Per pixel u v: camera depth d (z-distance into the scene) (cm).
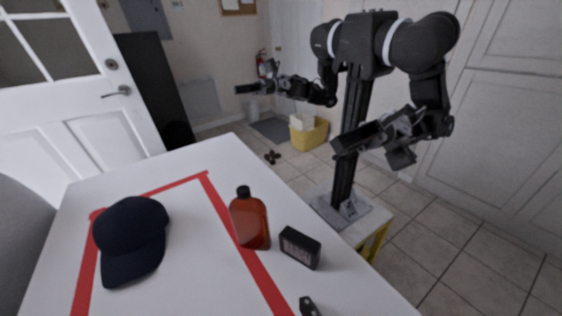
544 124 100.9
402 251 125.8
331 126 231.1
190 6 216.2
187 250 55.3
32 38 167.8
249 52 273.9
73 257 55.6
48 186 118.6
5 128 98.6
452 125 52.5
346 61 57.3
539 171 107.7
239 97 295.9
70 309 45.1
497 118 114.2
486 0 101.5
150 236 53.8
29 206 63.4
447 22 40.7
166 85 194.5
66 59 183.9
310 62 225.0
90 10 96.5
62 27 174.1
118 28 193.5
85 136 117.6
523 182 115.1
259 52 272.7
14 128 100.3
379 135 35.9
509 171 118.3
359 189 172.3
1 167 104.2
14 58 167.4
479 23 106.4
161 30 208.8
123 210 52.3
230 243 56.3
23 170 109.4
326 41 61.6
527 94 101.8
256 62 276.9
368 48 50.5
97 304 45.6
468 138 128.7
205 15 227.3
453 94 126.1
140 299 45.9
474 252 122.4
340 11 169.8
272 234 57.9
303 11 206.5
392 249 127.1
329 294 44.6
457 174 141.6
